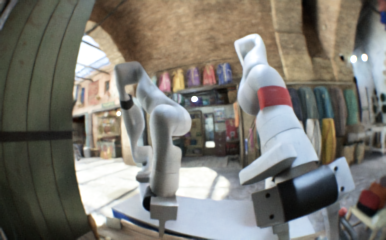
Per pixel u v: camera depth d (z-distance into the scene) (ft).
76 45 1.482
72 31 1.356
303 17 10.279
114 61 13.782
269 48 11.127
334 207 0.305
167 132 0.972
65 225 1.085
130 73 1.539
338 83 8.223
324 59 9.262
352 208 1.558
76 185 1.445
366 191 1.294
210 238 1.362
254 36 1.364
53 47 1.127
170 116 0.977
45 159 1.083
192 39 12.935
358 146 5.753
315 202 0.304
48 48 1.057
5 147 0.584
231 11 10.466
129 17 11.578
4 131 0.588
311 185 0.337
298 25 9.162
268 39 10.994
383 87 5.026
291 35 9.808
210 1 9.979
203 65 13.191
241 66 12.087
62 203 1.164
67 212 1.189
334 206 0.307
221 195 7.352
